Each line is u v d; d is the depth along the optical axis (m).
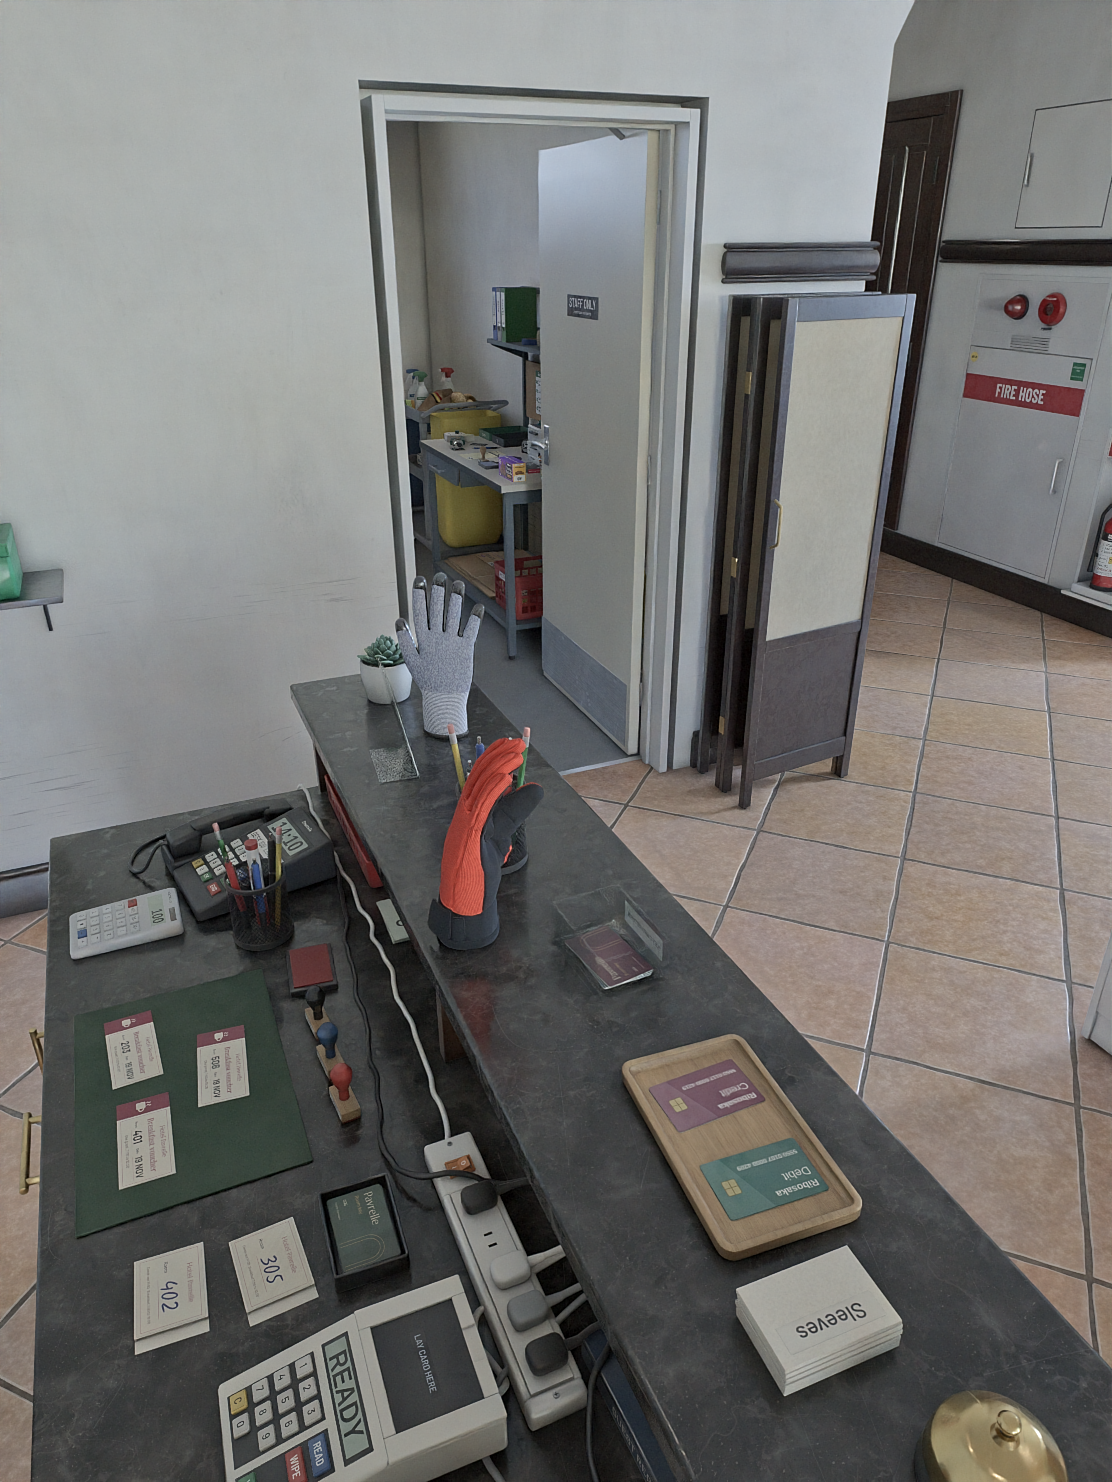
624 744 3.769
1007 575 5.352
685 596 3.383
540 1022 0.956
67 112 2.218
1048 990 2.580
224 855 1.354
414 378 5.764
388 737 1.508
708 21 2.666
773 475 2.907
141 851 1.601
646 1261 0.731
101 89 2.225
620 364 3.271
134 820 2.943
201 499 2.655
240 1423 0.799
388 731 1.527
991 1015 2.499
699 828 3.302
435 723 1.495
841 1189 0.776
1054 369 4.877
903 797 3.476
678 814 3.387
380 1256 0.941
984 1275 0.720
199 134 2.329
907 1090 2.281
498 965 1.032
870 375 2.947
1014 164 4.880
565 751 3.807
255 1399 0.813
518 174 5.005
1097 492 4.783
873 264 3.124
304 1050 1.204
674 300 2.983
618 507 3.468
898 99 5.466
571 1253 0.747
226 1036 1.221
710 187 2.849
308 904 1.470
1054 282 4.793
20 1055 2.398
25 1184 1.125
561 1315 0.879
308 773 3.102
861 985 2.602
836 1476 0.604
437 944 1.063
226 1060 1.185
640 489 3.325
